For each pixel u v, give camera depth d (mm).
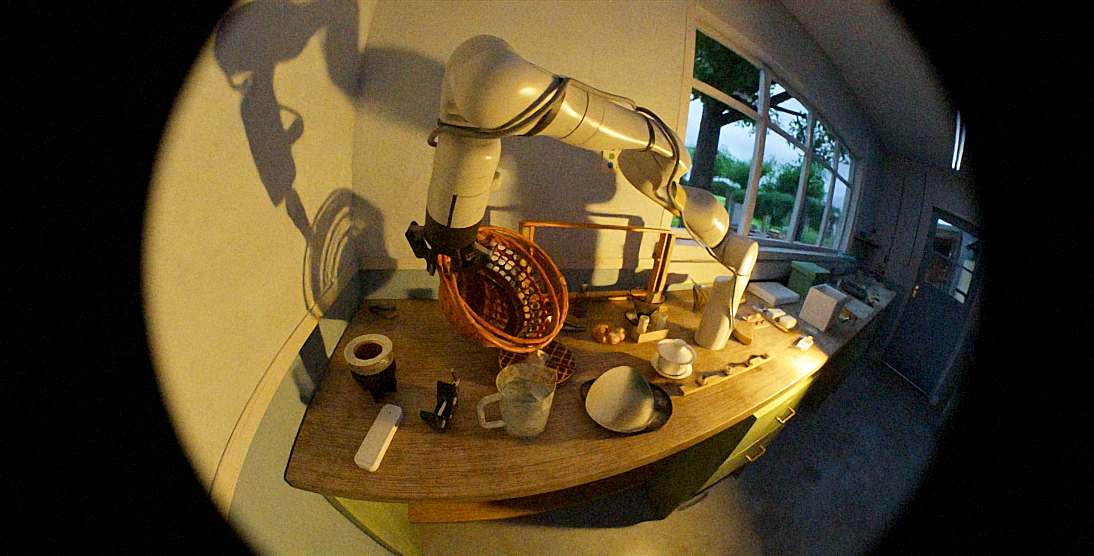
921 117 706
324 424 331
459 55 186
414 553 543
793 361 676
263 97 198
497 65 170
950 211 948
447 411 423
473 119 199
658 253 912
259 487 139
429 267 436
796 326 884
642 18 677
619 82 750
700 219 510
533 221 739
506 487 330
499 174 372
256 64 153
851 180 1649
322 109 388
